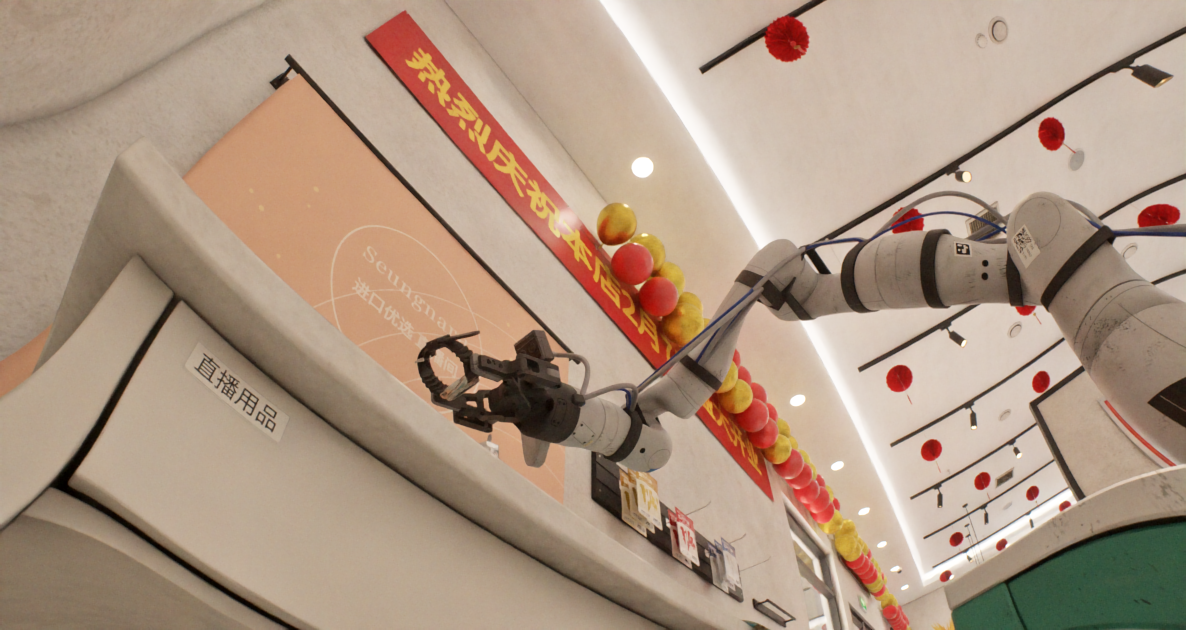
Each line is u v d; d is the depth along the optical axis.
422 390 1.189
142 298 0.194
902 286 0.583
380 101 1.704
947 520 6.726
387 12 2.030
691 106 3.248
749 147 3.405
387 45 1.882
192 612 0.186
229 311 0.221
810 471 3.892
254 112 1.075
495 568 0.312
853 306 0.668
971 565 7.731
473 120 2.254
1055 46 2.720
